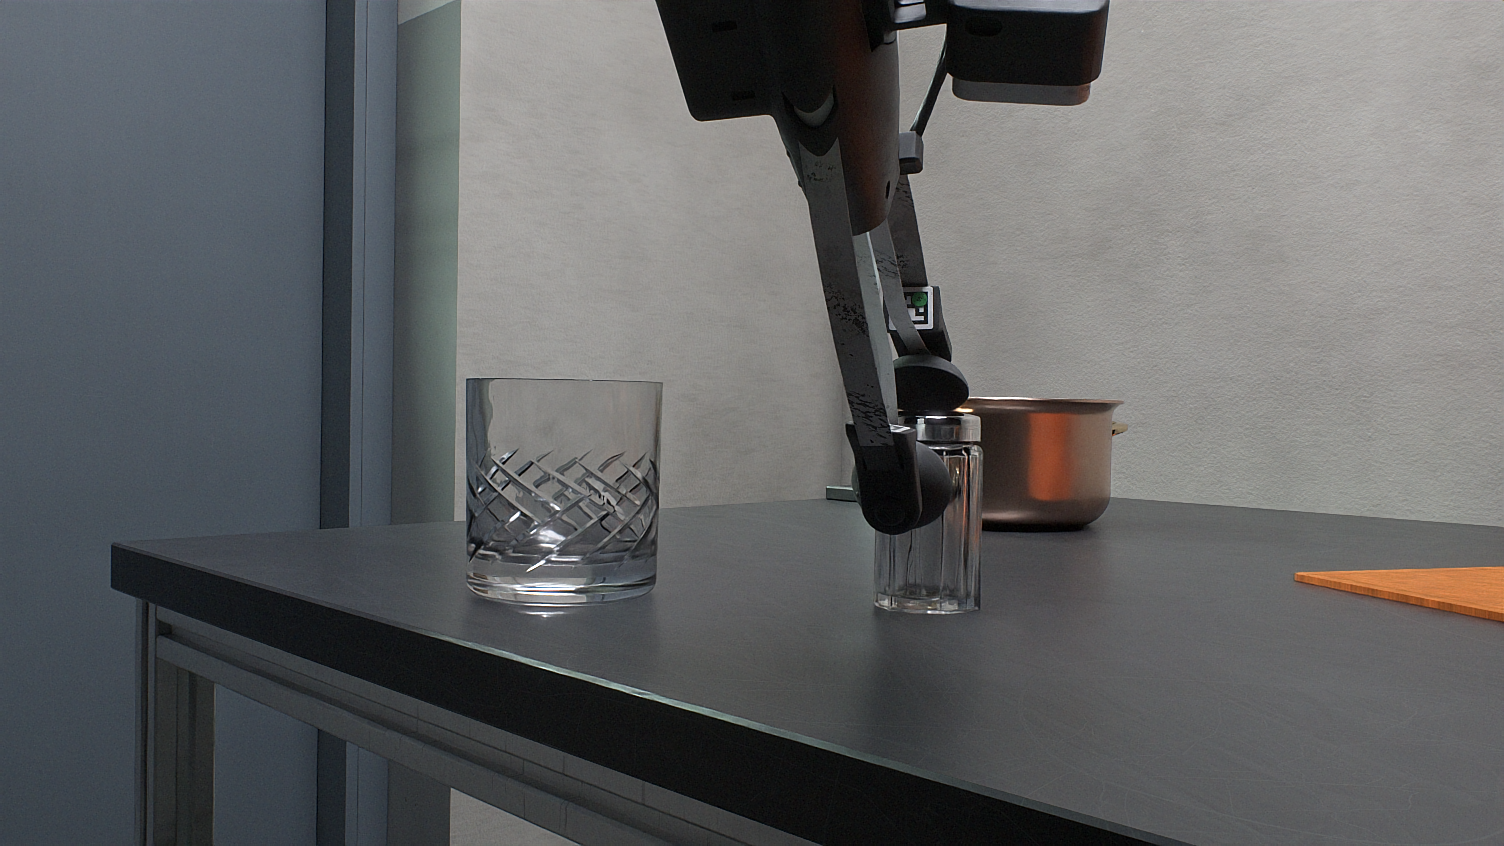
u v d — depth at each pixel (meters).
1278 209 1.200
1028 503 0.837
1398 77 1.120
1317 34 1.173
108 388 1.219
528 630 0.462
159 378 1.250
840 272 0.423
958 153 1.479
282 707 0.567
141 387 1.239
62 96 1.185
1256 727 0.341
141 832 0.699
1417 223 1.109
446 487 1.258
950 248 1.488
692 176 1.440
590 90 1.343
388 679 0.477
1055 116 1.382
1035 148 1.401
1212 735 0.332
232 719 1.307
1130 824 0.260
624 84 1.372
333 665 0.510
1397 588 0.585
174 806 0.690
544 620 0.483
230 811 1.308
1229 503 1.235
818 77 0.388
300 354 1.345
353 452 1.312
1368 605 0.557
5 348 1.159
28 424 1.173
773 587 0.578
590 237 1.348
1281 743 0.325
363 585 0.562
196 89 1.266
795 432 1.561
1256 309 1.215
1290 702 0.371
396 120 1.335
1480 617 0.530
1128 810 0.269
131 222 1.229
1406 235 1.115
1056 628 0.486
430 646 0.455
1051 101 0.386
